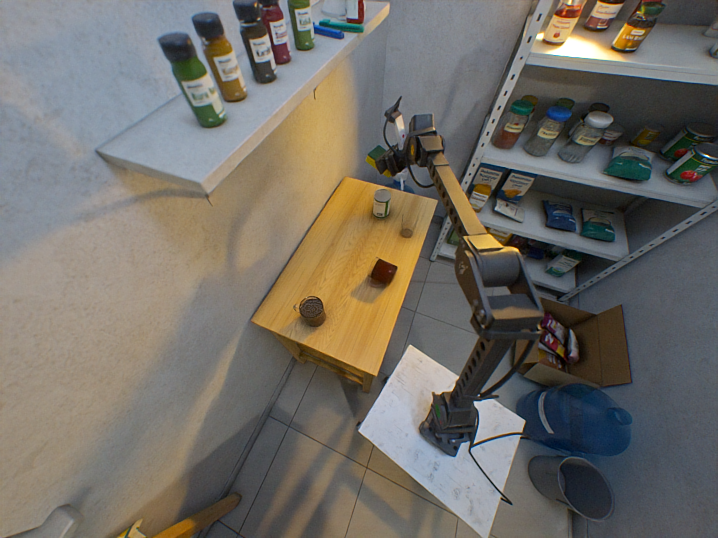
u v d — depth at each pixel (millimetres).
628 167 1006
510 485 1228
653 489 917
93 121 370
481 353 436
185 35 326
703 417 851
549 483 1098
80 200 384
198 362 745
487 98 1299
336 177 1240
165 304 578
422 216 1134
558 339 1511
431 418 687
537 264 1710
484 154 1158
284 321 896
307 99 822
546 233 1379
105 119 381
